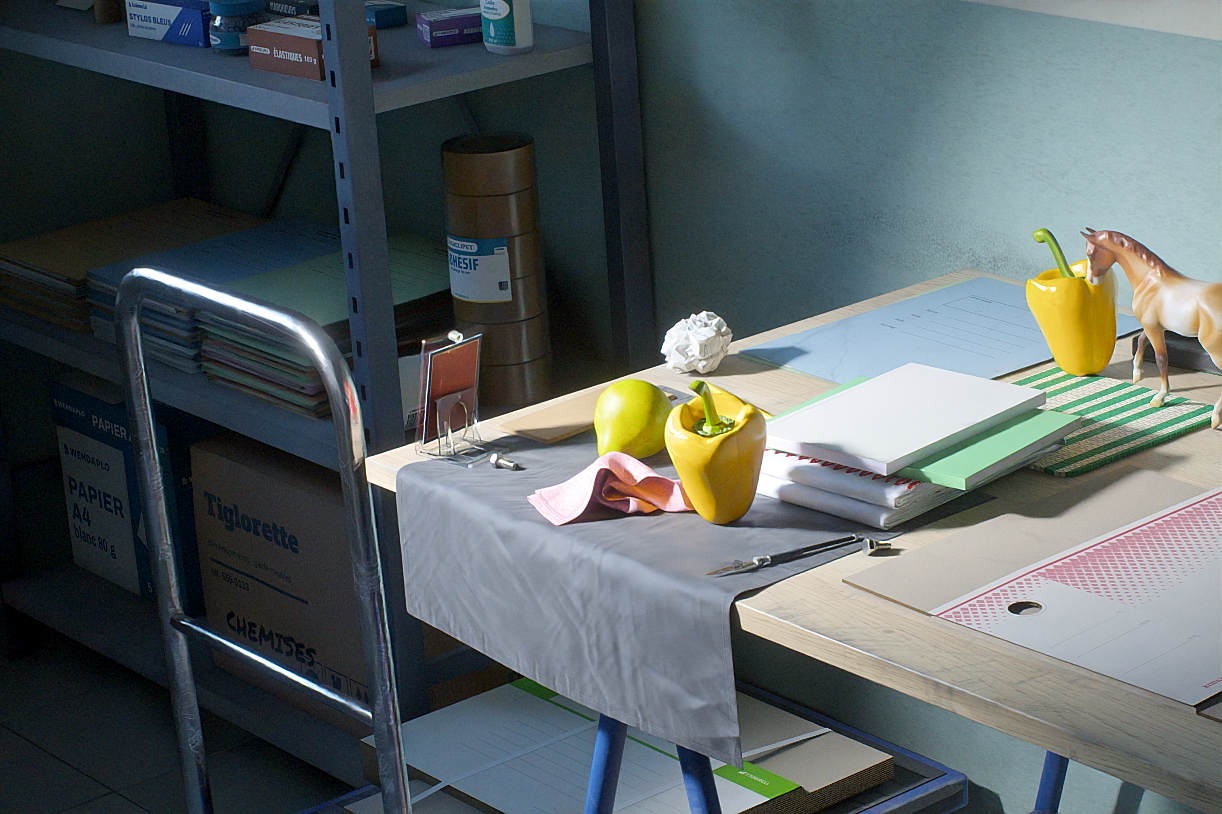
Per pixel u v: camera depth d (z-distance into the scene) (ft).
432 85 11.192
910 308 10.037
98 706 13.647
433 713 11.427
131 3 12.253
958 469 8.217
